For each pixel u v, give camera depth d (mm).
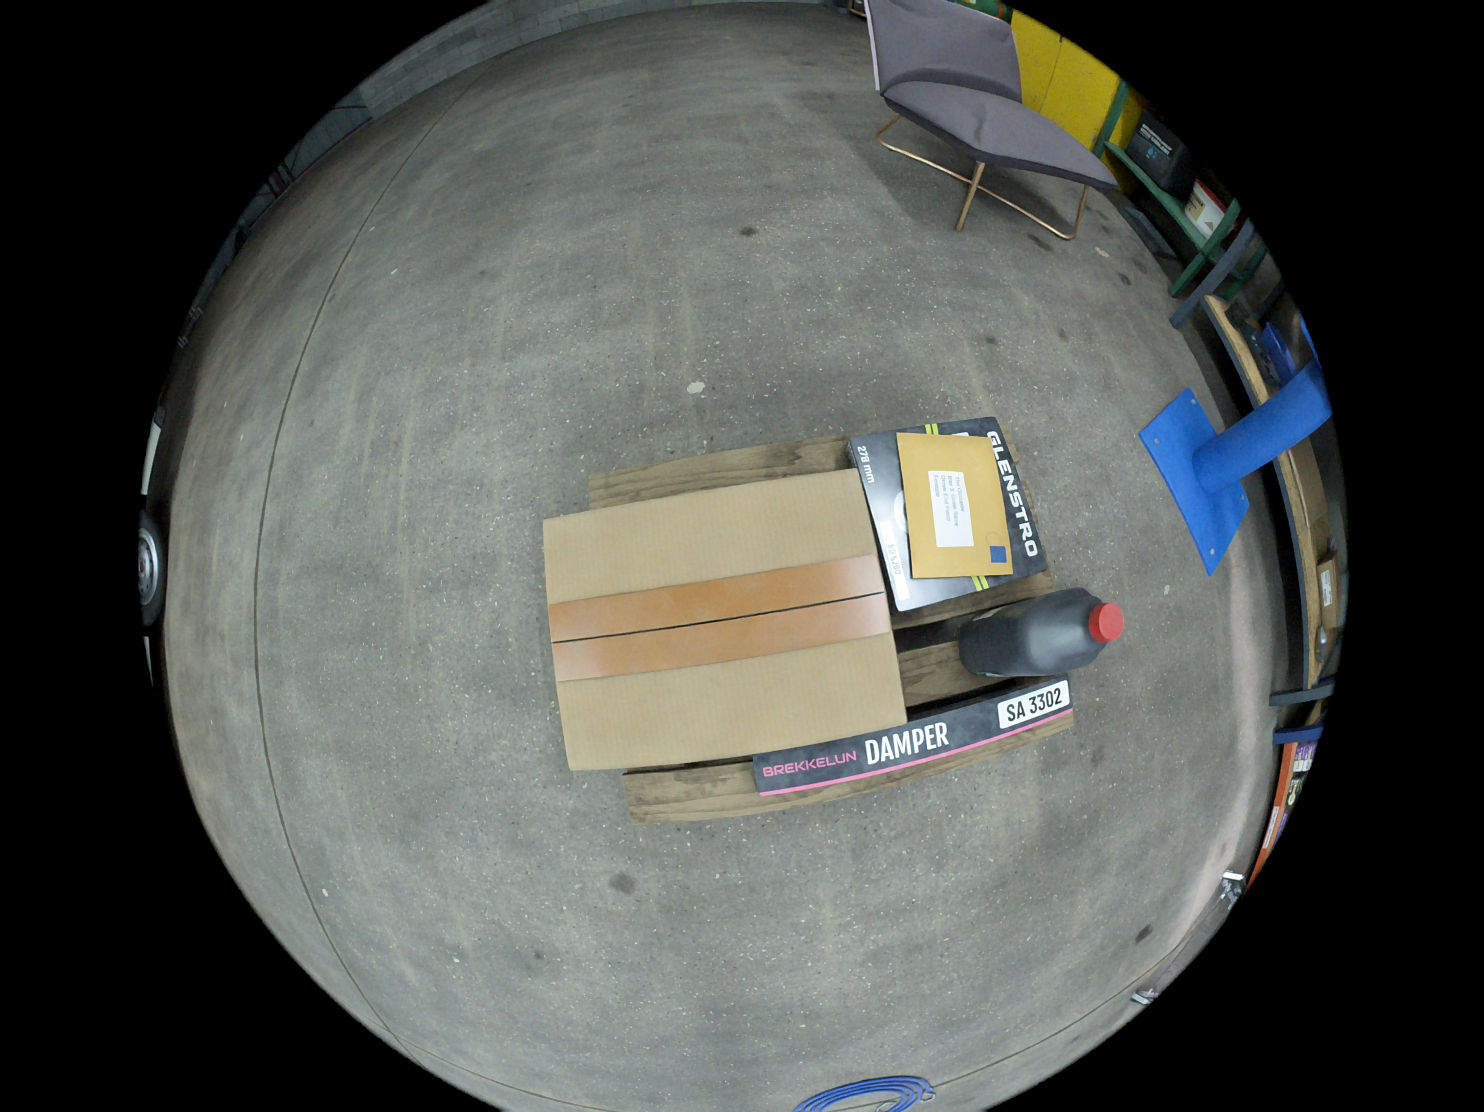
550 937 740
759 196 1172
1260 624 821
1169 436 955
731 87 1424
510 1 1363
